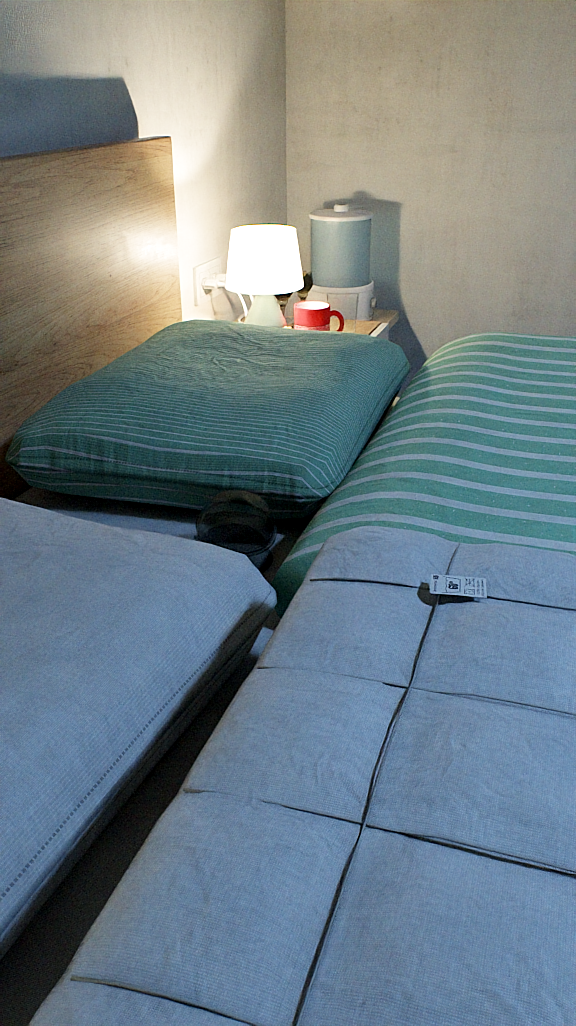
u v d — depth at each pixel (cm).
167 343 150.0
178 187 191.2
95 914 64.7
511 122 227.7
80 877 67.7
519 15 217.2
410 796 48.9
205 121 199.0
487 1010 37.4
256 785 50.5
